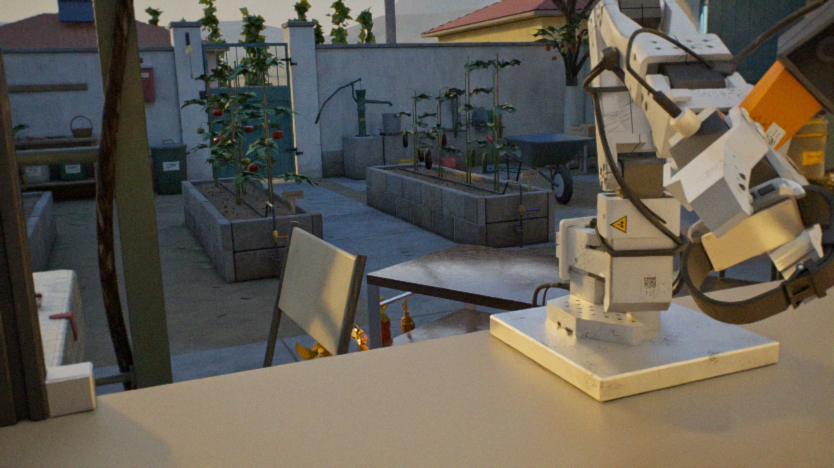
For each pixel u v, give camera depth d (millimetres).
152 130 8384
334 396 528
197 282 4416
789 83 360
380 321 2683
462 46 9642
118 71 1938
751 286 763
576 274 631
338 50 9034
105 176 1994
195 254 5171
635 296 547
